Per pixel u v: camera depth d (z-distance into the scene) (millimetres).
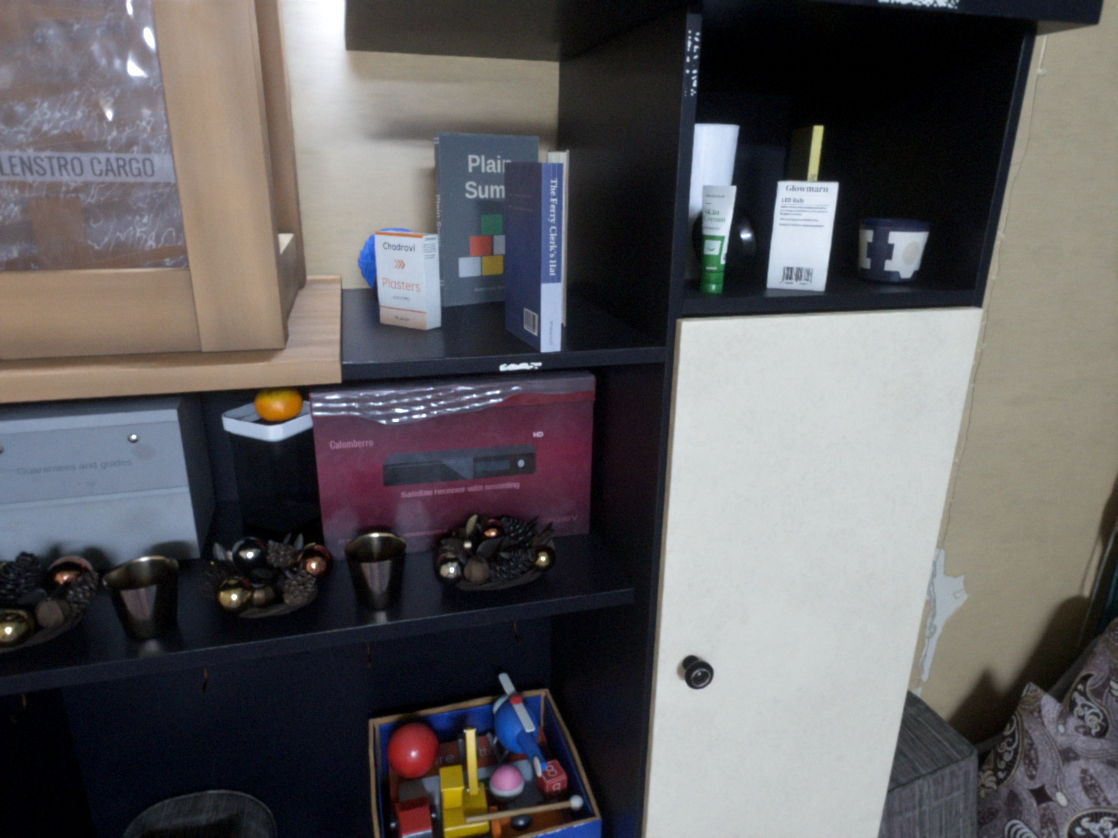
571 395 979
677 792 960
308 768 1332
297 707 1287
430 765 1212
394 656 1307
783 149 1205
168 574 842
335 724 1318
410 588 913
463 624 872
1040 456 1608
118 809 1256
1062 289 1479
